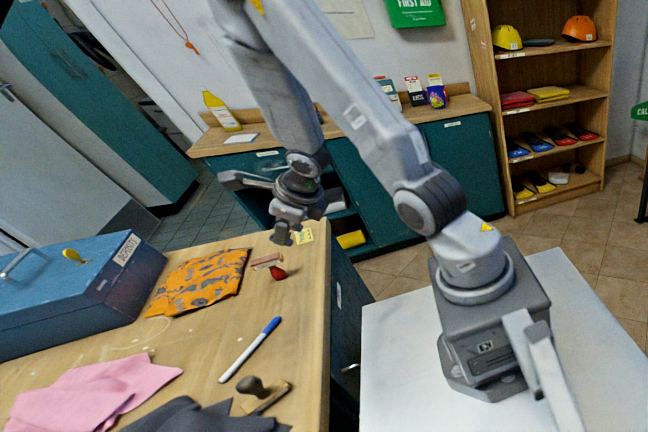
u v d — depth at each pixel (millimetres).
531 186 2742
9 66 2146
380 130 372
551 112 2664
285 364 577
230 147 1550
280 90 426
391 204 2067
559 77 2522
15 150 2000
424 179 420
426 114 1891
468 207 2348
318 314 667
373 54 1923
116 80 3536
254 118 1841
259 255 836
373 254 2280
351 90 356
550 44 2081
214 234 2613
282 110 445
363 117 368
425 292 806
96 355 617
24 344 615
